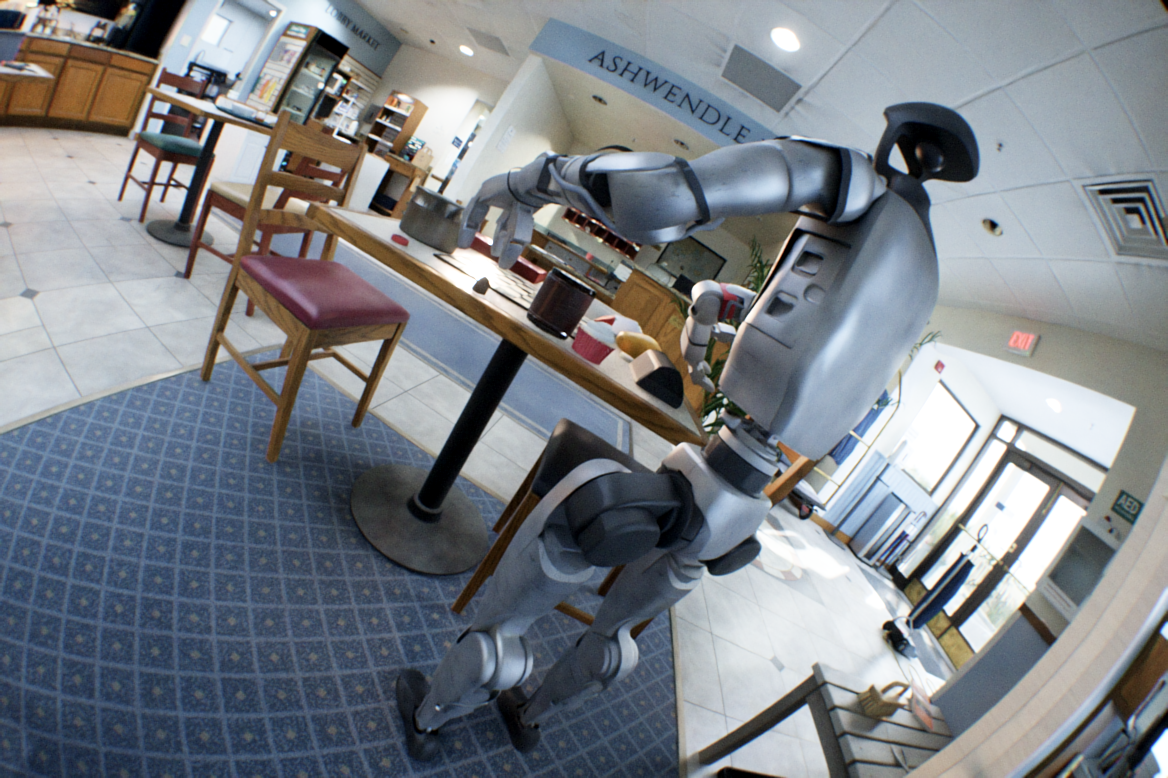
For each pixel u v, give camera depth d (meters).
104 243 1.196
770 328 0.391
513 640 0.539
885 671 1.780
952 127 0.278
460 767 0.621
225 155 2.928
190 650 0.503
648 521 0.416
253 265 0.917
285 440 1.140
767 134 2.897
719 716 1.051
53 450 0.531
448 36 4.342
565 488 0.473
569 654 0.699
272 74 3.534
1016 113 0.876
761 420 0.405
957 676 1.408
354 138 5.351
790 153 0.286
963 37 0.796
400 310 1.228
